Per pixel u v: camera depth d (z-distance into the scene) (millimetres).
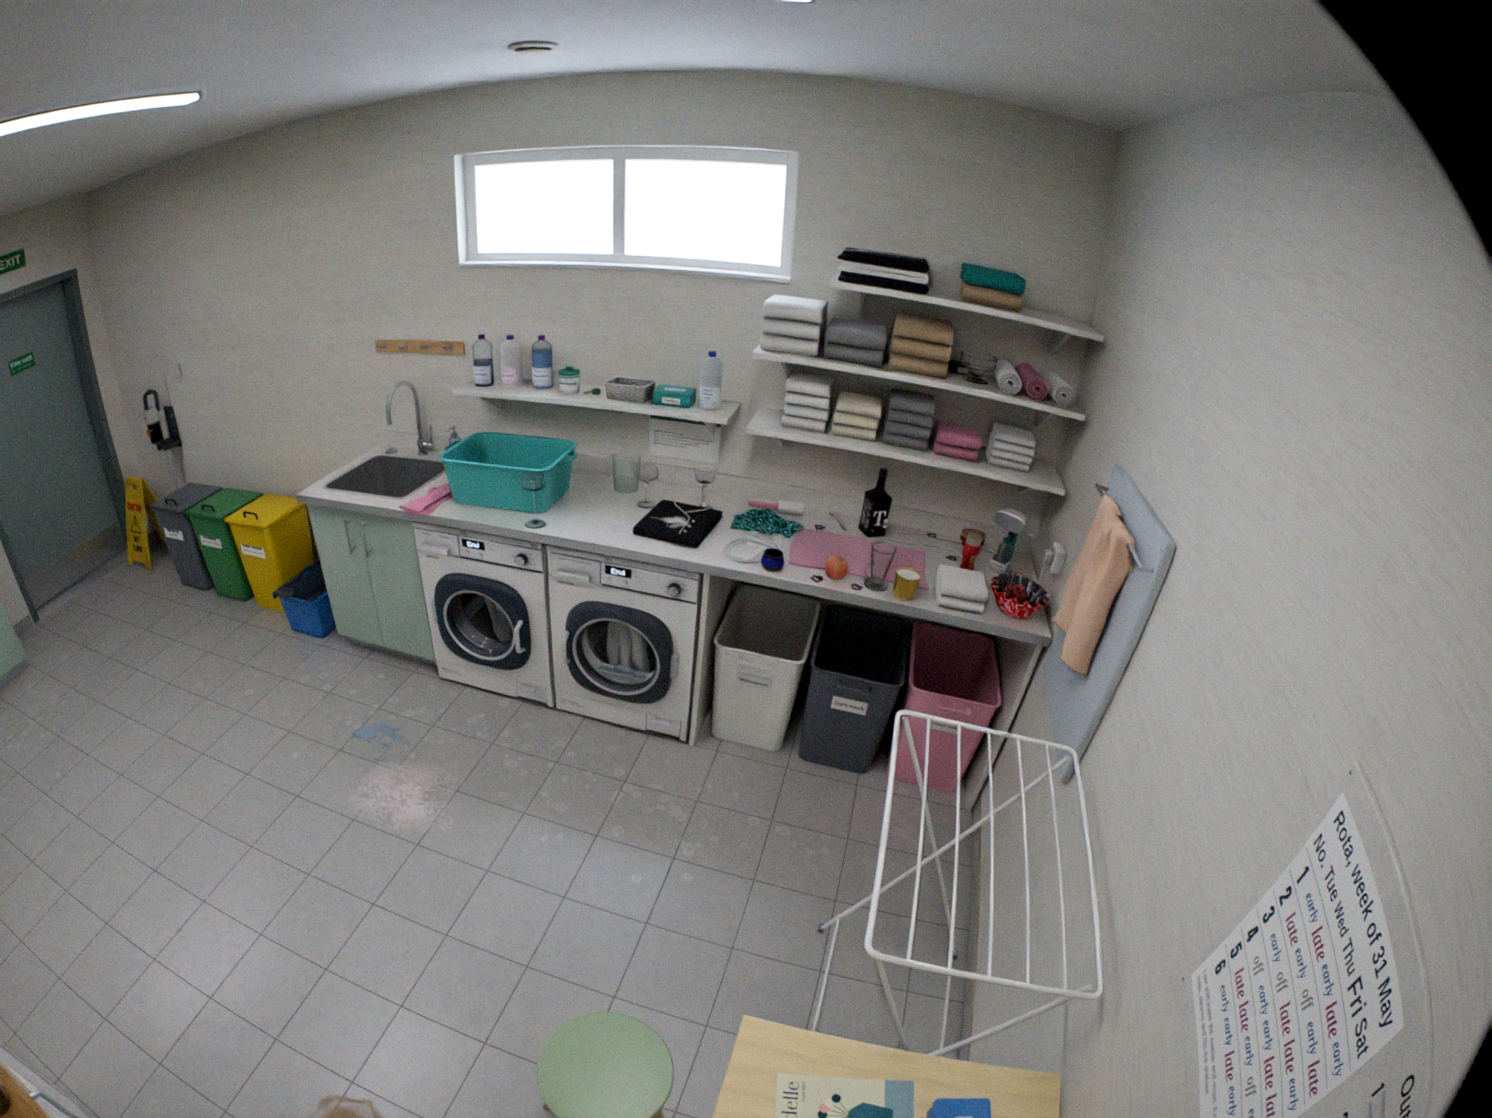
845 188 2140
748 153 2237
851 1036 1949
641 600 2692
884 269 2031
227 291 3262
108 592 4055
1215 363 1117
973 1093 1136
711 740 3056
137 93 1264
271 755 2922
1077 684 1745
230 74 1413
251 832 2567
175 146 2485
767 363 2617
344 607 3360
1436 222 273
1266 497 909
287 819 2634
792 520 2767
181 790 2719
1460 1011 209
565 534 2640
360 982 2086
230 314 3341
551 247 2725
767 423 2539
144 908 2219
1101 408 1922
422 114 2438
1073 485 2168
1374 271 498
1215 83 756
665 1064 1497
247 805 2679
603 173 2476
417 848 2555
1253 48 481
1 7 388
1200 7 459
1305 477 778
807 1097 1165
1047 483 2205
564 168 2509
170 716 3100
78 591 4068
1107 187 1765
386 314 3051
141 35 839
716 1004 2064
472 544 2822
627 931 2290
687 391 2669
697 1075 1869
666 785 2842
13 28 493
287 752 2942
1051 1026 1319
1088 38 851
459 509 2822
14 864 2277
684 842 2605
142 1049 1767
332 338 3222
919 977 2102
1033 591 2248
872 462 2683
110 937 2092
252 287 3198
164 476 4271
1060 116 1691
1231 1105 572
